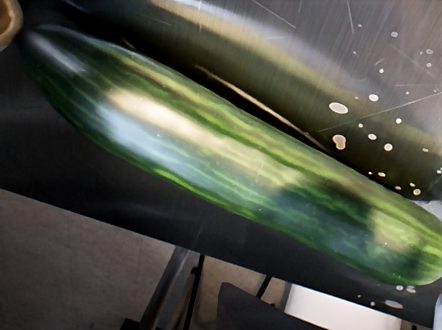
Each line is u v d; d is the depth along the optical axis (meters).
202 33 0.221
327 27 0.209
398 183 0.264
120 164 0.289
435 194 0.265
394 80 0.221
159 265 2.455
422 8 0.197
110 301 2.795
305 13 0.206
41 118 0.274
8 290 2.908
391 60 0.215
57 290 2.808
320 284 0.340
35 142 0.288
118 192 0.308
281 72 0.228
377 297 0.340
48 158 0.296
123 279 2.605
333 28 0.209
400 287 0.327
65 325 3.109
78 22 0.227
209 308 2.666
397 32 0.205
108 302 2.807
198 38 0.223
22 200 2.268
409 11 0.198
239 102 0.244
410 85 0.221
